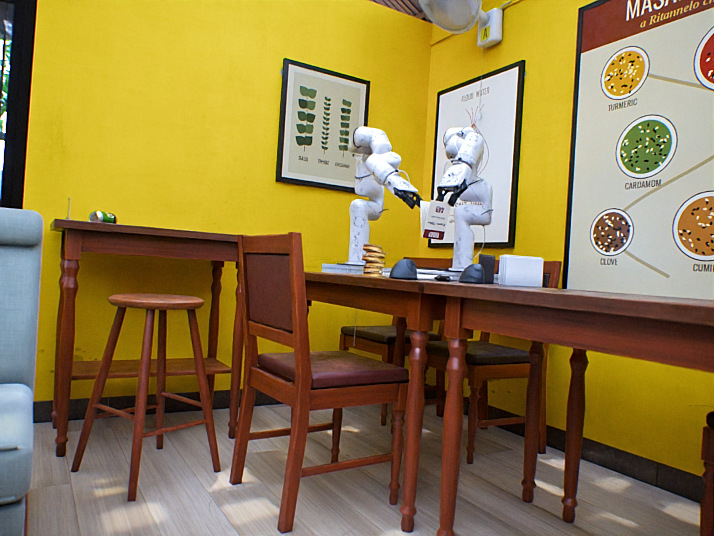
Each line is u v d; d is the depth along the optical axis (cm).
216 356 274.1
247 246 185.2
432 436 261.9
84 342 252.4
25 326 149.0
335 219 319.3
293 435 159.5
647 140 221.2
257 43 291.3
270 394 177.2
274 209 299.4
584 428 241.2
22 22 242.8
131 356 263.3
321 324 316.6
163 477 192.4
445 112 332.8
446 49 338.5
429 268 313.7
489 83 301.4
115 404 259.6
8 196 242.3
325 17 311.8
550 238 262.9
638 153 224.3
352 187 321.9
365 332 287.7
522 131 281.8
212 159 280.8
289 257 158.7
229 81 284.1
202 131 277.7
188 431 245.8
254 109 291.6
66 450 212.1
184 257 226.7
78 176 249.0
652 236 217.3
